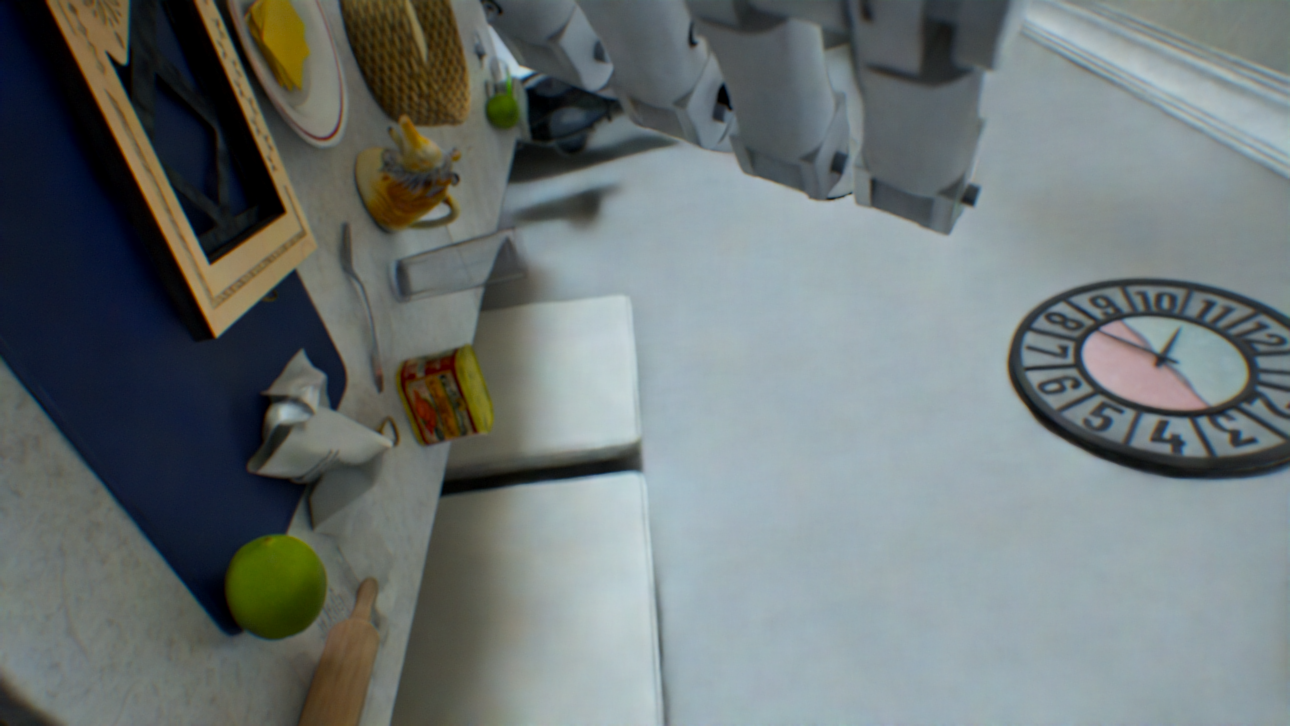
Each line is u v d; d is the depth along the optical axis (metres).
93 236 0.455
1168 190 1.840
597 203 2.482
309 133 0.725
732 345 1.726
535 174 2.796
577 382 1.520
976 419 1.393
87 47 0.444
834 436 1.435
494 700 0.989
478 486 1.536
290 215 0.647
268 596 0.485
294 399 0.588
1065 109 2.295
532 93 2.217
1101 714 0.957
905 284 1.768
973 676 1.029
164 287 0.508
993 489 1.263
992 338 1.557
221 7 0.652
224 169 0.588
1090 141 2.110
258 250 0.579
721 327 1.790
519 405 1.480
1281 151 1.820
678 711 1.078
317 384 0.605
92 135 0.448
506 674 1.017
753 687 1.082
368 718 0.657
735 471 1.419
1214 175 1.849
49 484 0.394
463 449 1.400
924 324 1.639
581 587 1.122
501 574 1.152
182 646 0.462
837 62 3.048
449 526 1.245
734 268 1.985
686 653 1.146
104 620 0.411
